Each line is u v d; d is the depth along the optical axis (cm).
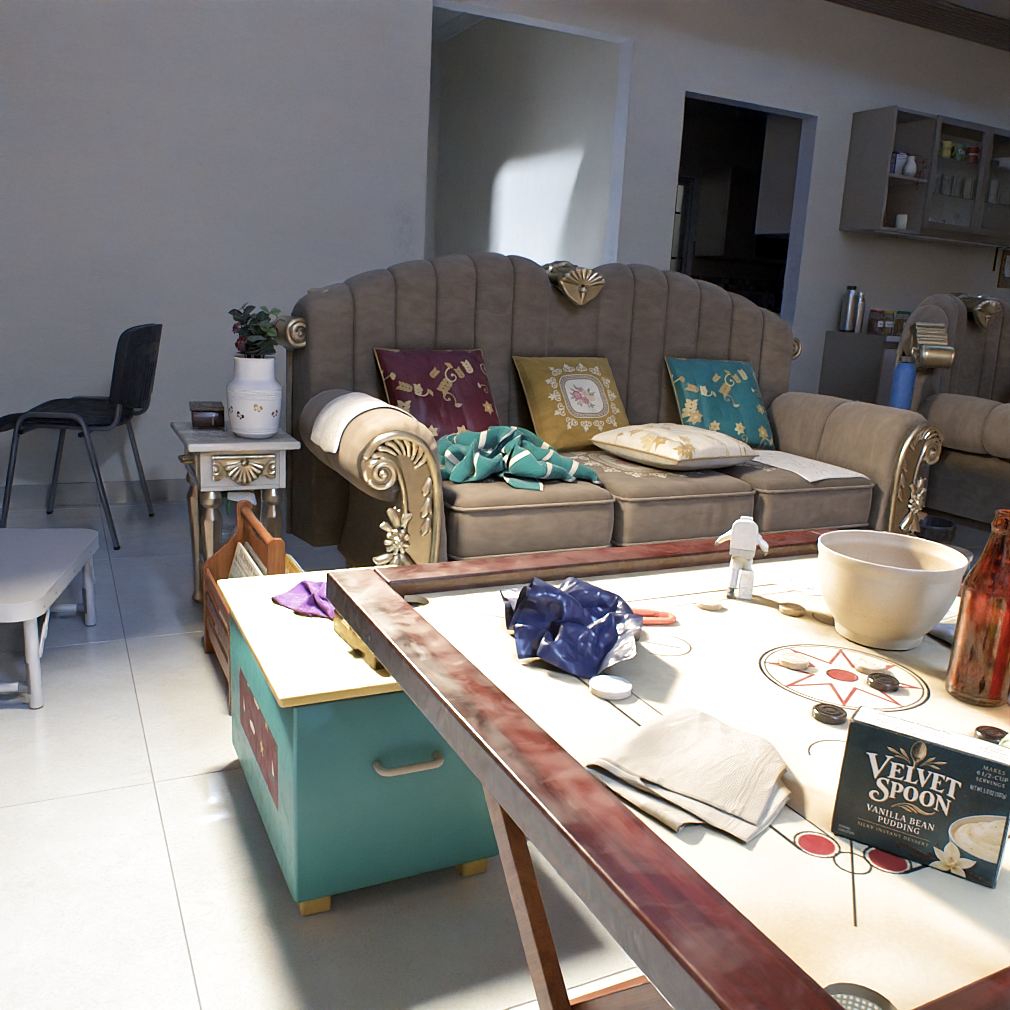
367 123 408.2
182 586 294.6
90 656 236.6
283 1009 124.5
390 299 278.6
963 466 374.1
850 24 512.0
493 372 302.2
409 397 271.3
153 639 250.2
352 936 139.7
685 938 50.2
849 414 307.9
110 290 378.0
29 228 359.7
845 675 93.3
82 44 352.9
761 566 131.3
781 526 275.9
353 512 274.5
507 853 93.9
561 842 60.1
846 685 90.8
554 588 95.0
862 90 526.5
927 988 49.9
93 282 374.5
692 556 129.0
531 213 562.6
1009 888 59.2
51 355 373.8
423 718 142.6
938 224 535.2
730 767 70.5
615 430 286.4
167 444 402.4
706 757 72.1
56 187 360.6
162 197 378.5
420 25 408.3
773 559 135.4
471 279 291.7
